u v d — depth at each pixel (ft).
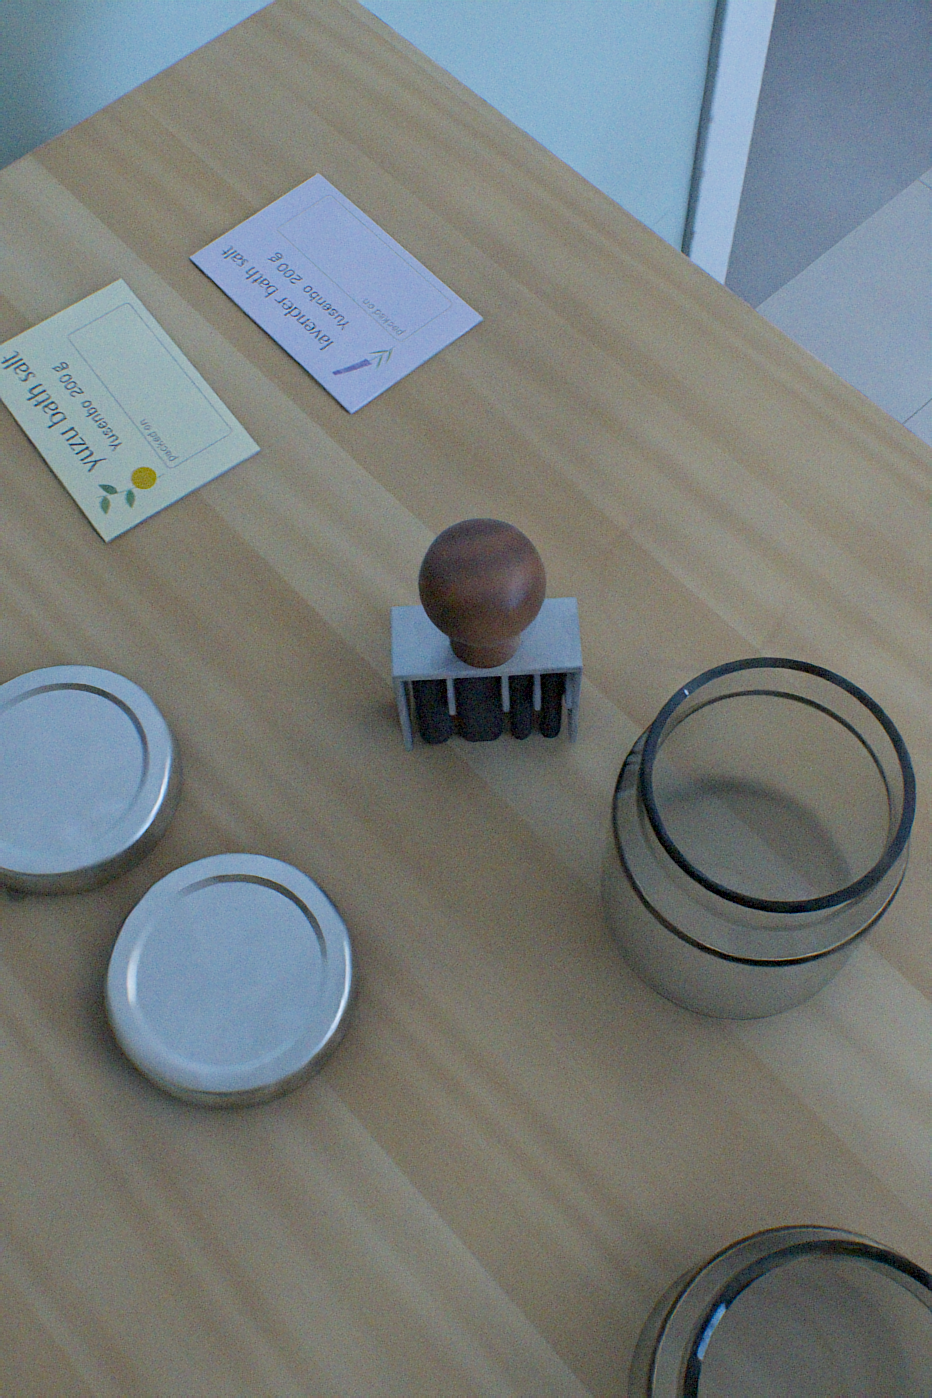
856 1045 1.192
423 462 1.451
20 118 2.096
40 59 2.052
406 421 1.473
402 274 1.552
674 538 1.407
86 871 1.229
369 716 1.331
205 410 1.479
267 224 1.586
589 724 1.323
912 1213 1.135
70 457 1.457
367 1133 1.170
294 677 1.349
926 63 5.576
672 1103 1.175
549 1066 1.190
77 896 1.261
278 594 1.388
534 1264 1.124
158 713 1.290
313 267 1.558
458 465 1.449
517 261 1.562
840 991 1.212
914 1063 1.185
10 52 2.009
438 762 1.309
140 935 1.202
